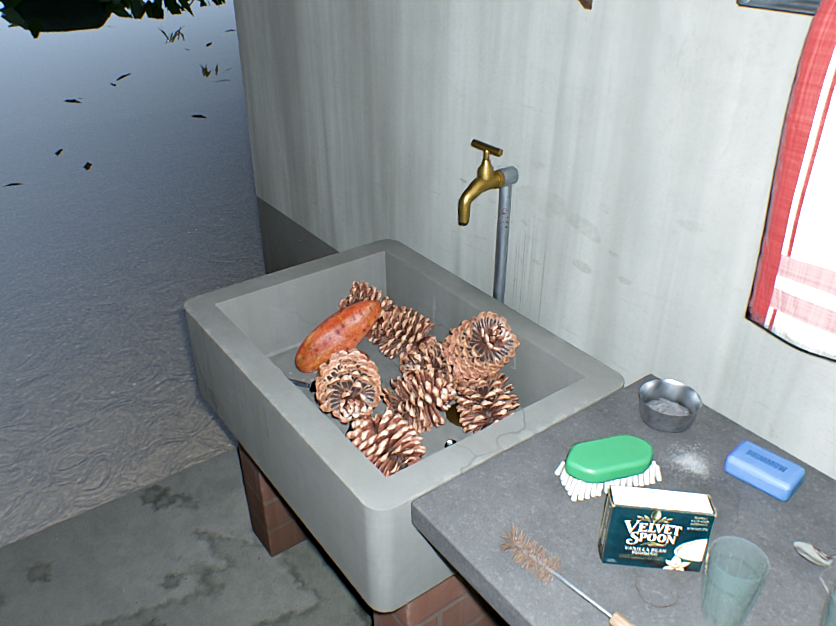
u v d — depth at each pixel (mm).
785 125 777
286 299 1438
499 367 1259
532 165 1233
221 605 1514
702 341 1058
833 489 933
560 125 1154
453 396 1232
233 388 1234
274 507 1558
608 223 1135
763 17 848
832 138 740
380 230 1710
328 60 1668
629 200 1088
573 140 1142
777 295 845
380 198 1667
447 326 1430
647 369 1162
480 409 1205
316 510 1073
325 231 1947
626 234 1113
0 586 1557
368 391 1177
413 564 987
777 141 879
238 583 1561
